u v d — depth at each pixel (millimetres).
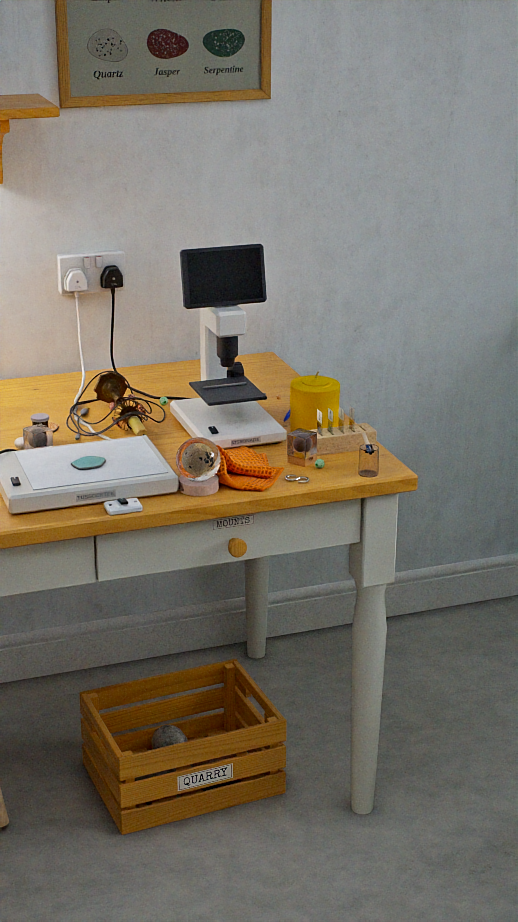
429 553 3622
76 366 3113
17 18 2804
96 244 3027
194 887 2651
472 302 3393
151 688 3015
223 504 2445
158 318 3137
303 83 3052
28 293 3016
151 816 2807
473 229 3322
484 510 3631
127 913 2583
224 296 2664
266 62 2988
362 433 2625
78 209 2986
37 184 2938
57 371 3103
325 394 2687
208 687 3313
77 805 2885
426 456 3510
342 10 3022
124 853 2743
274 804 2892
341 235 3213
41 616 3311
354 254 3242
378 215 3226
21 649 3308
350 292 3274
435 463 3527
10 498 2369
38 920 2564
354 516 2587
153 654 3435
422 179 3230
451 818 2851
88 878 2673
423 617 3635
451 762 3034
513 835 2801
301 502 2497
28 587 2422
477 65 3173
